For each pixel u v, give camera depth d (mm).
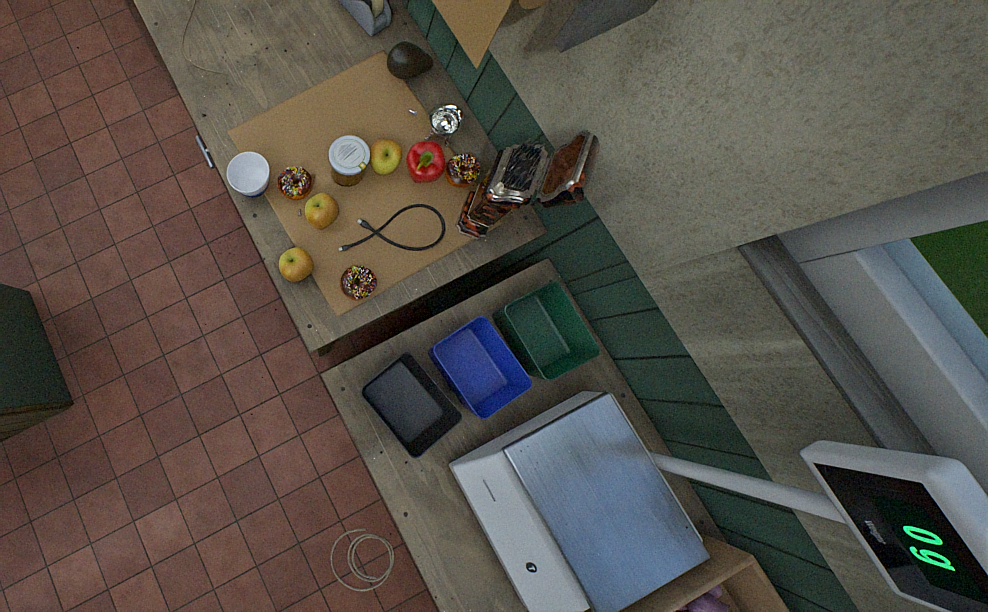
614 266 656
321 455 1538
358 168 711
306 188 747
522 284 783
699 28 409
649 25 449
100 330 1625
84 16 1866
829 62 339
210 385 1585
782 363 485
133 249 1680
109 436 1557
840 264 427
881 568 397
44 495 1524
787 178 400
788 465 538
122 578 1474
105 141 1761
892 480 354
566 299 705
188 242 1682
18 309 1531
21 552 1492
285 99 808
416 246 755
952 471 326
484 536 709
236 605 1456
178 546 1490
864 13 311
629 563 604
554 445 633
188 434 1556
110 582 1473
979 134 290
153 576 1475
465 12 495
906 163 326
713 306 532
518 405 745
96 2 1878
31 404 1358
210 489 1522
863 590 523
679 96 454
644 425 737
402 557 1477
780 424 522
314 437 1549
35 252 1681
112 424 1564
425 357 761
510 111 708
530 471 627
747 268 472
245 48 828
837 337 446
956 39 281
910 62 302
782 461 543
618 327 710
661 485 622
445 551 706
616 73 507
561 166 593
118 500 1519
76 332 1625
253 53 826
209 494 1519
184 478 1529
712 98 427
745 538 666
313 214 700
